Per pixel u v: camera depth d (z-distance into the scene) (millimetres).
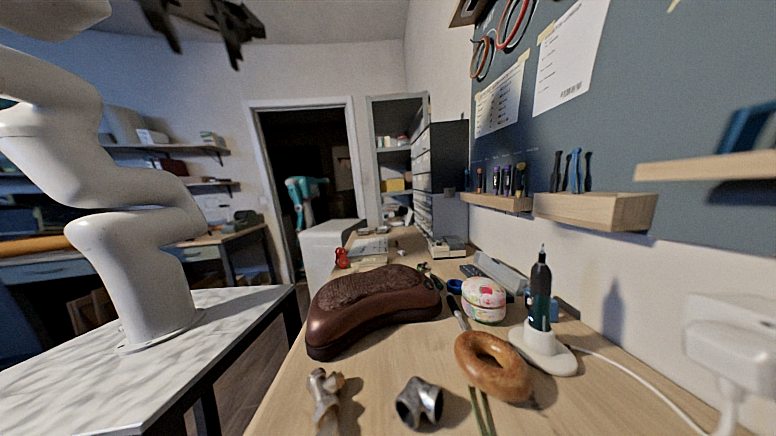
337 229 1490
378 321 406
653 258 305
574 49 366
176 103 1958
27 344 1833
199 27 272
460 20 637
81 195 442
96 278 2021
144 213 484
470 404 278
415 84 1583
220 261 2292
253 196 2156
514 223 560
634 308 333
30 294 1774
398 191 1327
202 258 1653
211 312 583
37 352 1742
